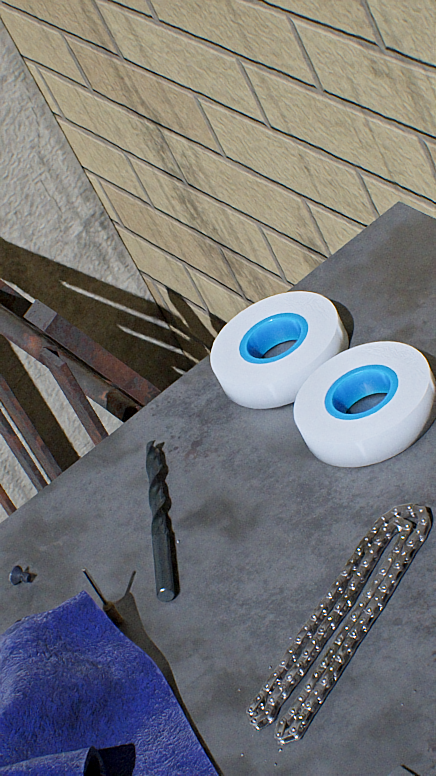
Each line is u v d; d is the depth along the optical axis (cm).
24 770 103.5
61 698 107.7
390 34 131.0
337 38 137.7
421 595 109.2
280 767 104.4
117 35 172.0
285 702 107.4
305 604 112.1
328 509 116.8
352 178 151.5
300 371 123.6
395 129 139.8
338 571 112.9
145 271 211.9
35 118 200.2
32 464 179.1
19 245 204.3
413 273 129.5
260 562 115.8
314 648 109.0
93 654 111.7
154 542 118.9
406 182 144.1
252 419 125.2
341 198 155.8
